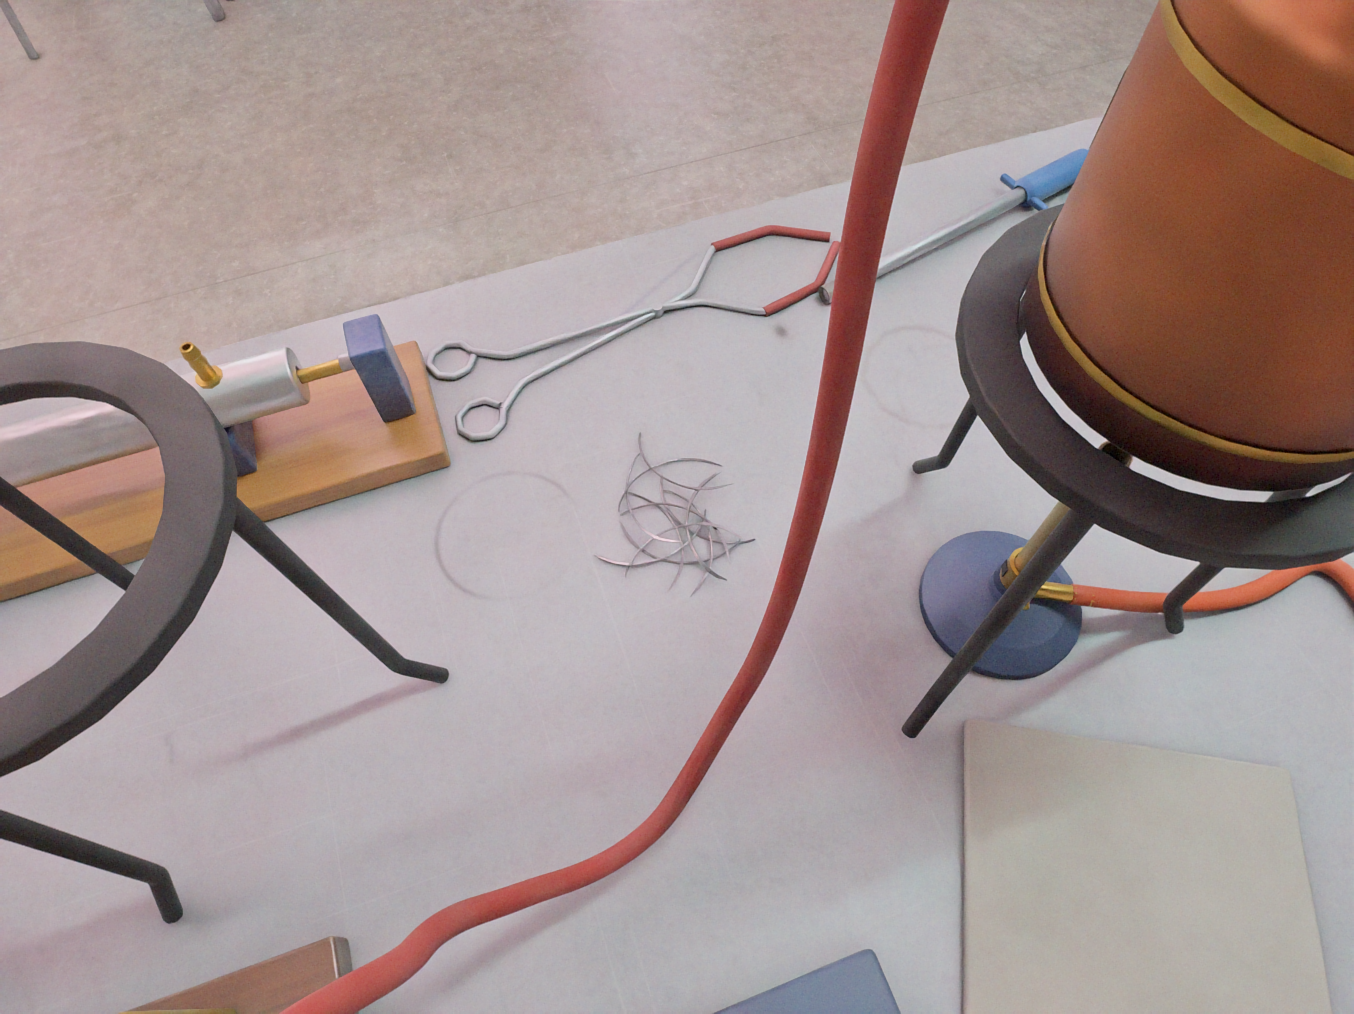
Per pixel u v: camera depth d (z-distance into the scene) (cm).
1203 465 22.2
